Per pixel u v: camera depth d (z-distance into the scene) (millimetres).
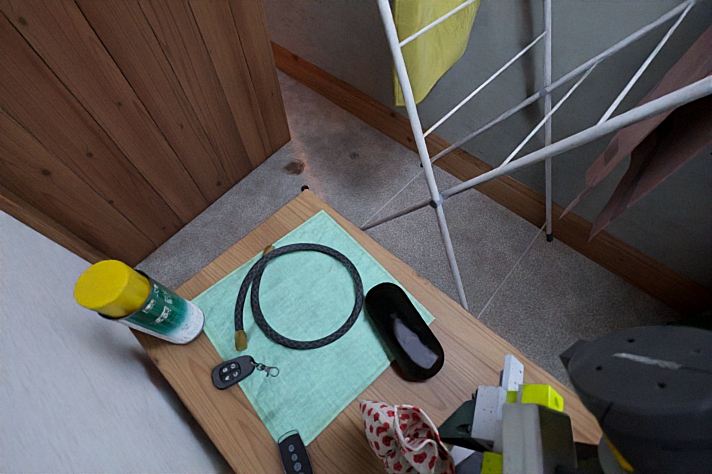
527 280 1119
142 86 822
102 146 819
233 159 1219
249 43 1011
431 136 1315
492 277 1122
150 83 834
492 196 1291
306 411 458
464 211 1270
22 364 339
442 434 283
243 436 442
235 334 497
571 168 1011
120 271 356
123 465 345
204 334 514
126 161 890
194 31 855
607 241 1075
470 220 1248
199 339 509
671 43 684
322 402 464
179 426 524
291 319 527
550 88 835
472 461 411
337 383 478
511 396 251
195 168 1096
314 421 452
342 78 1472
